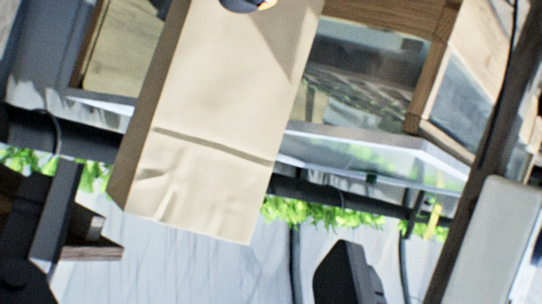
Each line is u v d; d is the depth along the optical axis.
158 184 0.513
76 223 0.705
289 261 2.095
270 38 0.539
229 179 0.541
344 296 0.177
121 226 1.386
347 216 2.218
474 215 0.506
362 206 2.245
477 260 0.498
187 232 1.599
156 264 1.477
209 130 0.526
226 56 0.523
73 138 1.053
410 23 0.661
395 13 0.672
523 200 0.488
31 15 1.128
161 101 0.503
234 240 0.551
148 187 0.509
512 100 0.539
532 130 1.191
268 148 0.555
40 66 1.167
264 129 0.550
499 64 0.833
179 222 0.526
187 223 0.529
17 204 0.150
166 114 0.507
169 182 0.516
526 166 1.304
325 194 1.965
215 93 0.524
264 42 0.537
